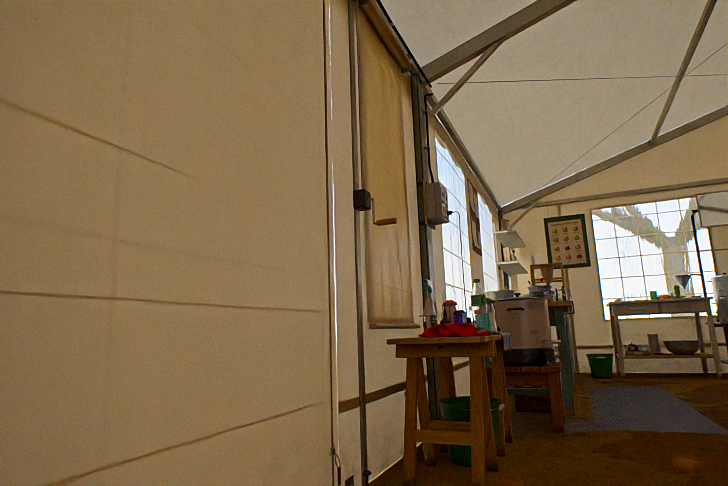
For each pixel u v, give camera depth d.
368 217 2.110
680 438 2.403
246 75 1.394
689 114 5.706
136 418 0.925
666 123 5.748
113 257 0.914
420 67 3.144
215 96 1.252
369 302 2.015
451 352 1.937
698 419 2.872
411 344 2.022
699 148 5.899
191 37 1.196
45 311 0.786
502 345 2.377
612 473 1.873
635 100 4.749
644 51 3.888
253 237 1.336
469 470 1.980
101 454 0.848
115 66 0.966
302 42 1.750
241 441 1.198
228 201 1.254
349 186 1.997
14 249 0.752
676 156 5.984
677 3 3.407
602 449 2.243
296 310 1.509
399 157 2.640
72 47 0.885
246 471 1.203
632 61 3.972
